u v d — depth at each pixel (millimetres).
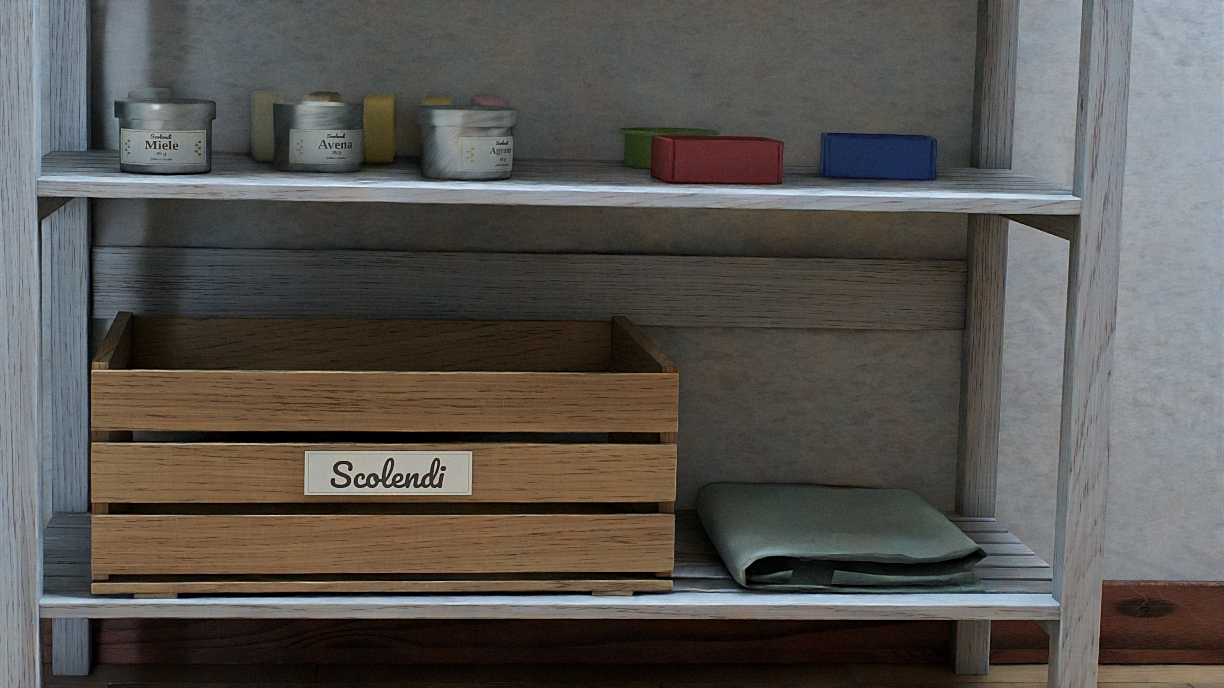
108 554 1781
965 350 2144
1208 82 2165
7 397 1746
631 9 2109
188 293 2079
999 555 2013
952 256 2165
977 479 2146
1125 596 2210
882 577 1864
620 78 2117
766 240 2148
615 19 2109
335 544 1801
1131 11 1782
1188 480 2213
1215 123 2170
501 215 2123
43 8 2064
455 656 2161
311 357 2074
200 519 1786
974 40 2140
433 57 2100
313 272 2086
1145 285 2185
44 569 1872
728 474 2173
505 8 2099
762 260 2120
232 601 1788
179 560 1788
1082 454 1824
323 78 2093
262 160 1964
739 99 2129
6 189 1726
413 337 2083
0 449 1750
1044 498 2203
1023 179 1990
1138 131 2165
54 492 2074
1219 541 2224
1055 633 1855
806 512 2046
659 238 2139
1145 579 2222
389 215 2115
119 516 1778
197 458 1780
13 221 1729
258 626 2141
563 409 1809
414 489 1802
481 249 2126
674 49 2118
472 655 2162
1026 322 2179
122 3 2070
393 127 1971
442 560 1813
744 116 2131
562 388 1806
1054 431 2195
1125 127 1794
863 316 2135
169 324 2055
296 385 1781
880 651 2196
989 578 1926
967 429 2139
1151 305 2188
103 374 1763
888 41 2134
